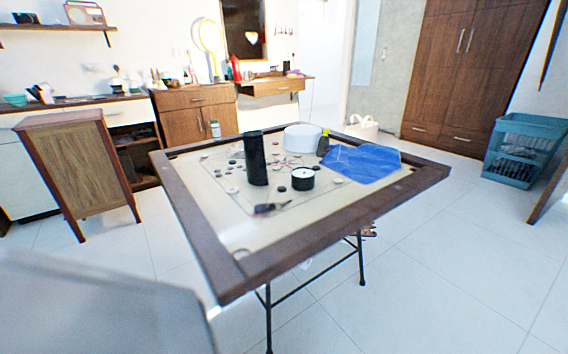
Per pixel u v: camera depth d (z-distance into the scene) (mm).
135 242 1480
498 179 2000
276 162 945
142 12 1881
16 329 207
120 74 1945
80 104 1575
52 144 1241
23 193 1578
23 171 1538
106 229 1602
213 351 342
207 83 2091
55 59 1706
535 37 1877
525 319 995
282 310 1060
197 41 2171
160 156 986
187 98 2013
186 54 2134
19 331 208
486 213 1639
